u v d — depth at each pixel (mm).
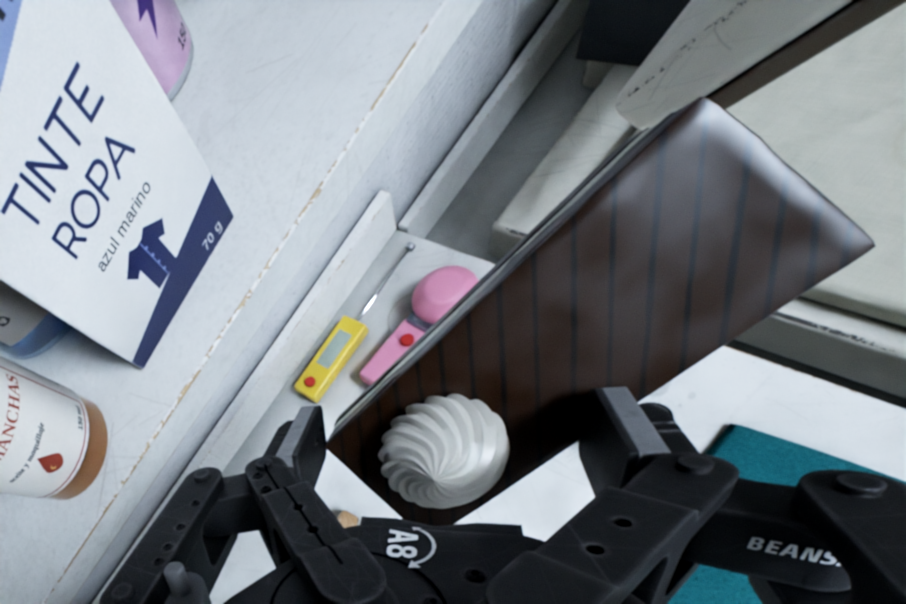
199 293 179
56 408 164
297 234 165
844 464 326
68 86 113
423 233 575
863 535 69
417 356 148
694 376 380
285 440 143
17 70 104
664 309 116
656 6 395
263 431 572
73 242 136
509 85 508
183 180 150
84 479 195
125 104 124
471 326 134
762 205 103
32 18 101
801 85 365
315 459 155
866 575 66
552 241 119
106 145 127
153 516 564
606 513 79
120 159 132
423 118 465
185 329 180
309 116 166
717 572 351
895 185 332
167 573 104
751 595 340
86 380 203
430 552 90
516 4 458
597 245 116
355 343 514
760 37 250
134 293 162
